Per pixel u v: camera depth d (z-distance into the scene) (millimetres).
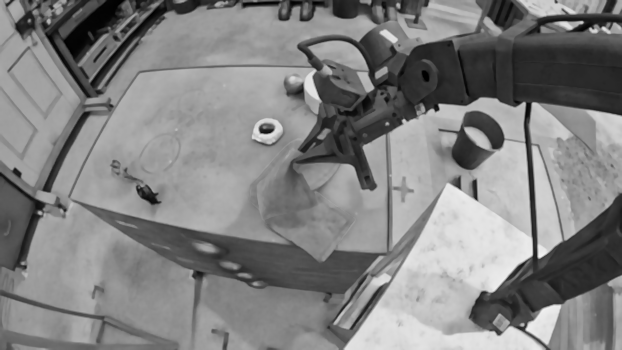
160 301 1128
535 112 1717
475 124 1460
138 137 573
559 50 111
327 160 376
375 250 426
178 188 498
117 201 484
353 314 972
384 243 431
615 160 1408
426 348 316
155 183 505
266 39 2206
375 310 354
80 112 1720
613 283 913
